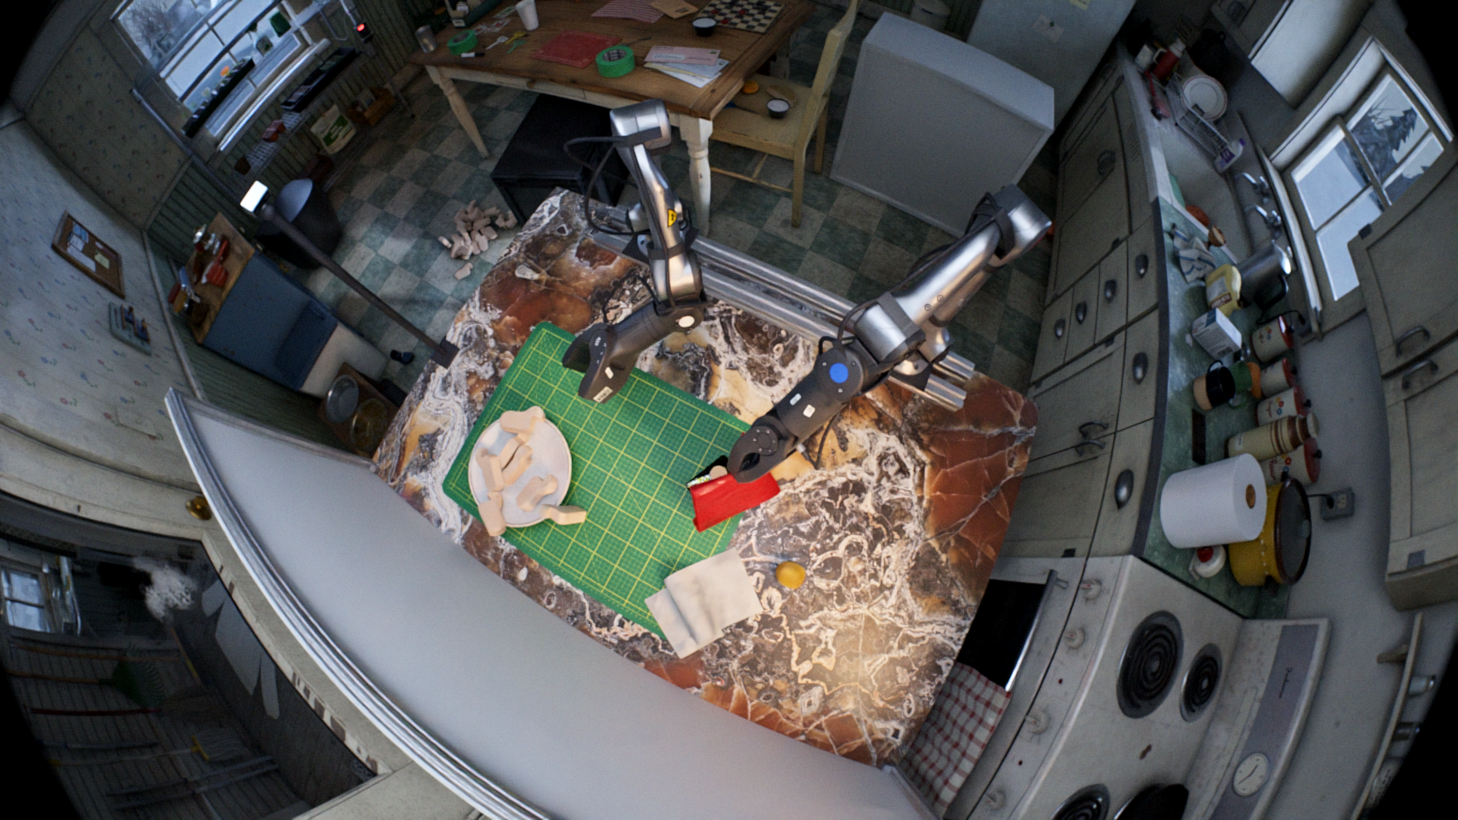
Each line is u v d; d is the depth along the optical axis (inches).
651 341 29.53
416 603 19.88
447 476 34.68
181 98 34.22
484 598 26.50
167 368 26.82
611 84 49.32
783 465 35.04
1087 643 25.53
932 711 36.85
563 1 58.80
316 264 75.71
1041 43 64.48
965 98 52.31
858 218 77.45
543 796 11.58
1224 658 21.08
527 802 10.81
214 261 42.05
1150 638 23.09
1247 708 15.66
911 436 35.60
